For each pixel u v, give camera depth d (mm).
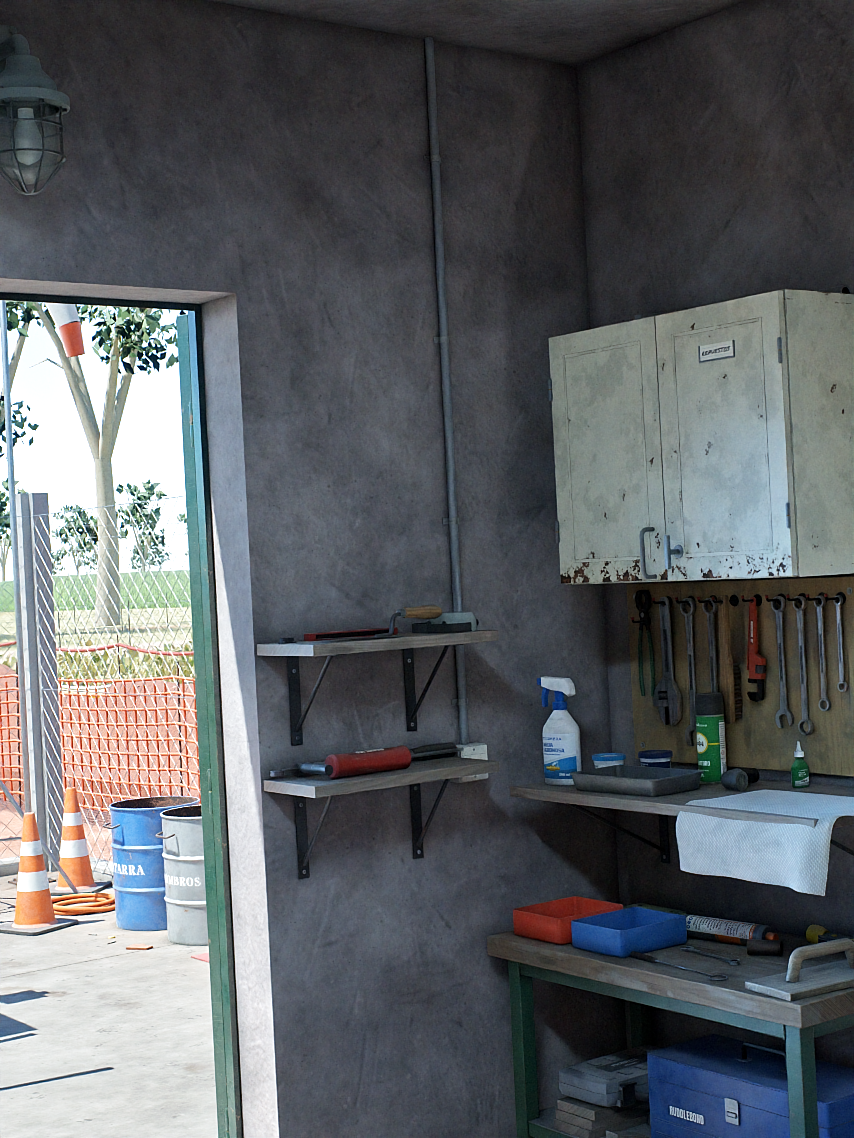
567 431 3850
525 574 4153
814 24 3705
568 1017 4193
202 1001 6058
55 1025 5829
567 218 4268
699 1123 3633
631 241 4176
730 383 3458
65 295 3612
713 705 3865
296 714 3746
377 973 3860
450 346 4036
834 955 3627
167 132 3604
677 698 4061
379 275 3920
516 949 3906
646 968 3597
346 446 3852
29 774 8694
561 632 4216
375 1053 3850
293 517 3762
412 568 3951
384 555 3905
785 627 3815
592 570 3805
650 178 4116
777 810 3394
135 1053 5431
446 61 4054
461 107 4077
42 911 7464
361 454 3875
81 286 3513
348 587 3844
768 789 3731
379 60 3938
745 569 3446
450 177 4051
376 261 3916
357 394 3874
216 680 3808
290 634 3749
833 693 3716
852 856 3715
